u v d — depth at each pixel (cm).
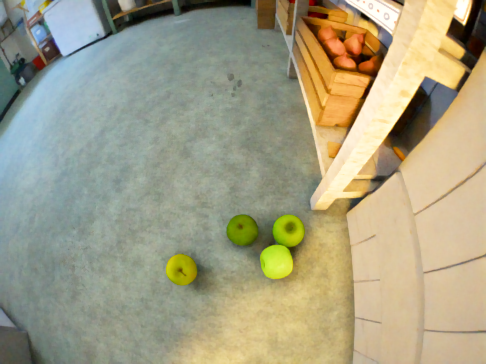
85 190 59.0
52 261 46.5
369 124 23.7
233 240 45.8
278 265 41.0
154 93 80.4
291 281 46.0
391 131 47.8
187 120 70.7
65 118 81.1
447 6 5.8
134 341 38.1
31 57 148.6
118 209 55.6
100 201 56.9
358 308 38.4
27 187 61.3
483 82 8.2
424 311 17.8
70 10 92.4
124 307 42.4
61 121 80.4
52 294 41.0
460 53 11.4
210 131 67.7
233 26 115.3
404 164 27.3
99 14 116.1
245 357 37.5
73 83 101.4
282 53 92.9
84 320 38.9
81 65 116.8
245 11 135.7
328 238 50.4
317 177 58.6
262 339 39.6
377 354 25.4
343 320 40.3
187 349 38.3
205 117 70.9
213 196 56.8
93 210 55.5
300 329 40.3
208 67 87.5
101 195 57.9
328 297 43.5
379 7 14.1
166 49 102.8
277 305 43.4
